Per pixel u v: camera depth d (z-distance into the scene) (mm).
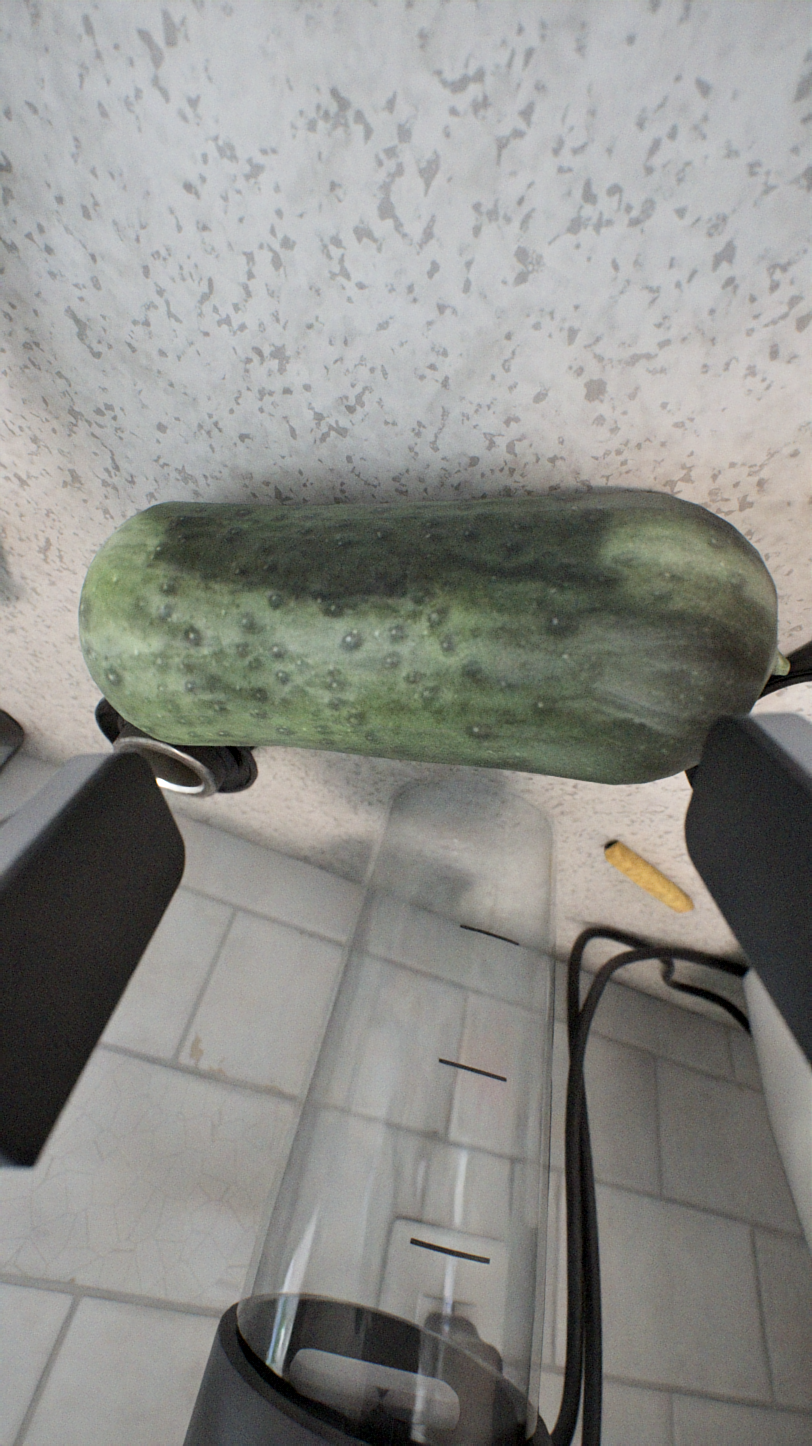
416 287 84
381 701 93
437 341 89
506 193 73
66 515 139
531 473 103
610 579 80
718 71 61
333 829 270
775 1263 332
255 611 95
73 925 52
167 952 270
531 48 63
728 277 75
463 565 86
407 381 95
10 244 92
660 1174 327
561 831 216
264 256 85
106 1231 216
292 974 290
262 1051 268
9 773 277
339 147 73
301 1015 283
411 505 98
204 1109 248
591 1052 345
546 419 95
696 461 94
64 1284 205
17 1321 196
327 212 79
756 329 78
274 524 99
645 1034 368
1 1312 196
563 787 189
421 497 112
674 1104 353
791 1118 218
